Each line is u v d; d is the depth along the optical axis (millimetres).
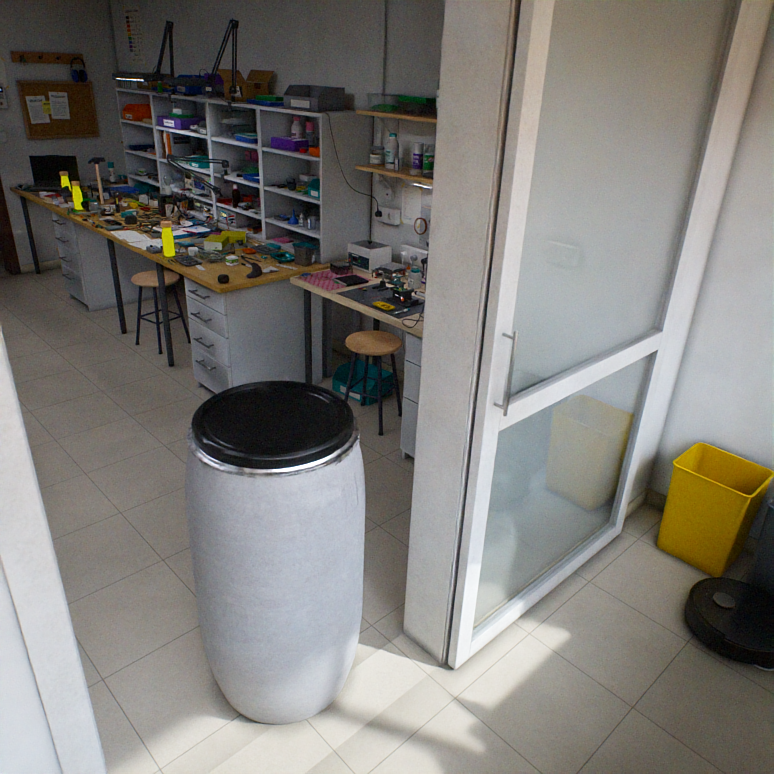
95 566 2557
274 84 4253
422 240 3648
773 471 2588
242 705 1936
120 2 5432
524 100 1404
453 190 1594
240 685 1870
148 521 2815
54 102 5540
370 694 2087
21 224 5704
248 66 4402
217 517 1621
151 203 5049
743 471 2672
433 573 2090
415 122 3475
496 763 1896
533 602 2437
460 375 1754
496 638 2312
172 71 4493
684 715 2063
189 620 2331
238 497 1582
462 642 2134
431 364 1824
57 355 4306
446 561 2024
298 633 1767
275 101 3887
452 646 2143
